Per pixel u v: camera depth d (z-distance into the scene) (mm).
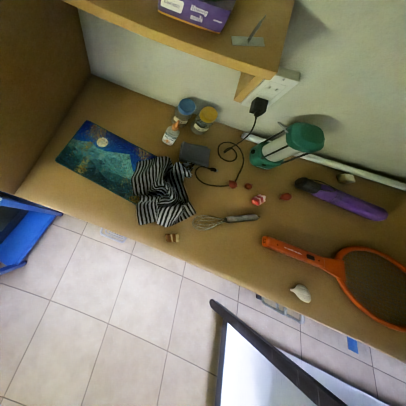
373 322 607
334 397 633
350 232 688
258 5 395
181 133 751
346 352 1318
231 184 675
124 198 638
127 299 1257
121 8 355
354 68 490
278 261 630
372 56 462
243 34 367
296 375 716
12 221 1126
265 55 354
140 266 1325
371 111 570
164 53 600
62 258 1292
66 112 718
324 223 689
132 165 681
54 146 675
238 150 752
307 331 1325
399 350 593
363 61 474
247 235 645
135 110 764
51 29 511
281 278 614
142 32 359
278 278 613
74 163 660
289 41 476
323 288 620
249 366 1033
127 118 747
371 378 1293
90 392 1116
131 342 1195
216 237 631
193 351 1216
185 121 713
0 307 1188
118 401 1118
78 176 648
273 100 581
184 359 1200
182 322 1253
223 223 649
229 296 1331
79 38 640
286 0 406
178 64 616
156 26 351
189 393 1160
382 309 621
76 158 667
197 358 1209
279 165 691
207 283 1339
